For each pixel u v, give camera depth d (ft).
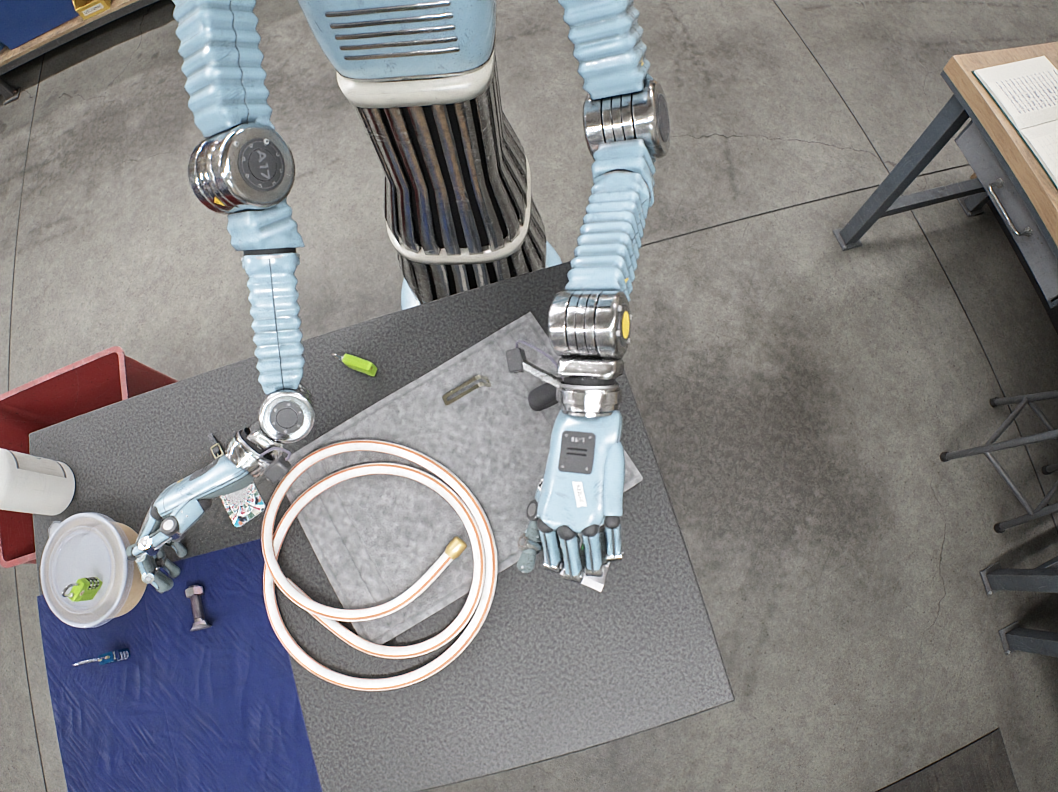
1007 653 4.408
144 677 2.175
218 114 1.750
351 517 2.305
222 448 2.440
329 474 2.361
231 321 5.924
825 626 4.686
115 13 6.915
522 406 2.386
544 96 6.469
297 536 2.311
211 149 1.786
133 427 2.499
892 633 4.608
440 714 2.082
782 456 5.137
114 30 7.599
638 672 2.078
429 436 2.378
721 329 5.521
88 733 2.112
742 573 4.878
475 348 2.472
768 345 5.443
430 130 2.674
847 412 5.203
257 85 1.823
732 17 6.695
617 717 2.036
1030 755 4.137
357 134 6.502
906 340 5.355
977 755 4.178
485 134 2.679
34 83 7.463
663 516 2.236
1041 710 4.239
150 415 2.510
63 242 6.455
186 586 2.276
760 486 5.078
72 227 6.509
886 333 5.390
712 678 2.050
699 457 5.193
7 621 5.156
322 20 1.991
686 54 6.540
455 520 2.275
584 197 6.037
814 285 5.585
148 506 2.388
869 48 6.457
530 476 2.303
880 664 4.543
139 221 6.421
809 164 5.993
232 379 2.528
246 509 2.343
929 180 5.855
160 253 6.256
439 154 2.854
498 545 2.236
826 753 4.372
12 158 7.020
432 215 3.237
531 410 2.379
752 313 5.546
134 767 2.065
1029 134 3.121
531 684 2.093
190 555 2.315
